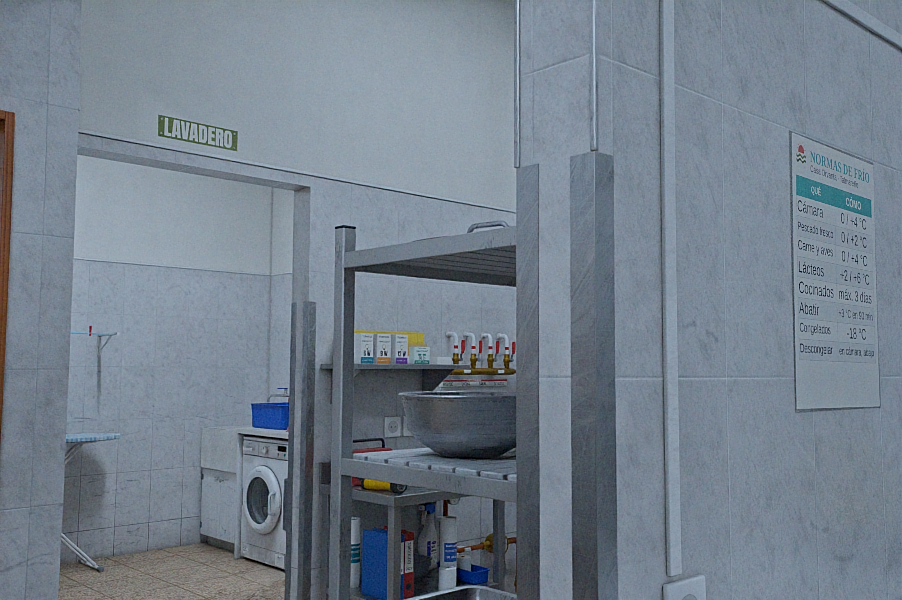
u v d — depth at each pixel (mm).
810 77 1399
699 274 1149
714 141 1192
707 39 1192
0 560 2377
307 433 3343
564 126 1045
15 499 2408
